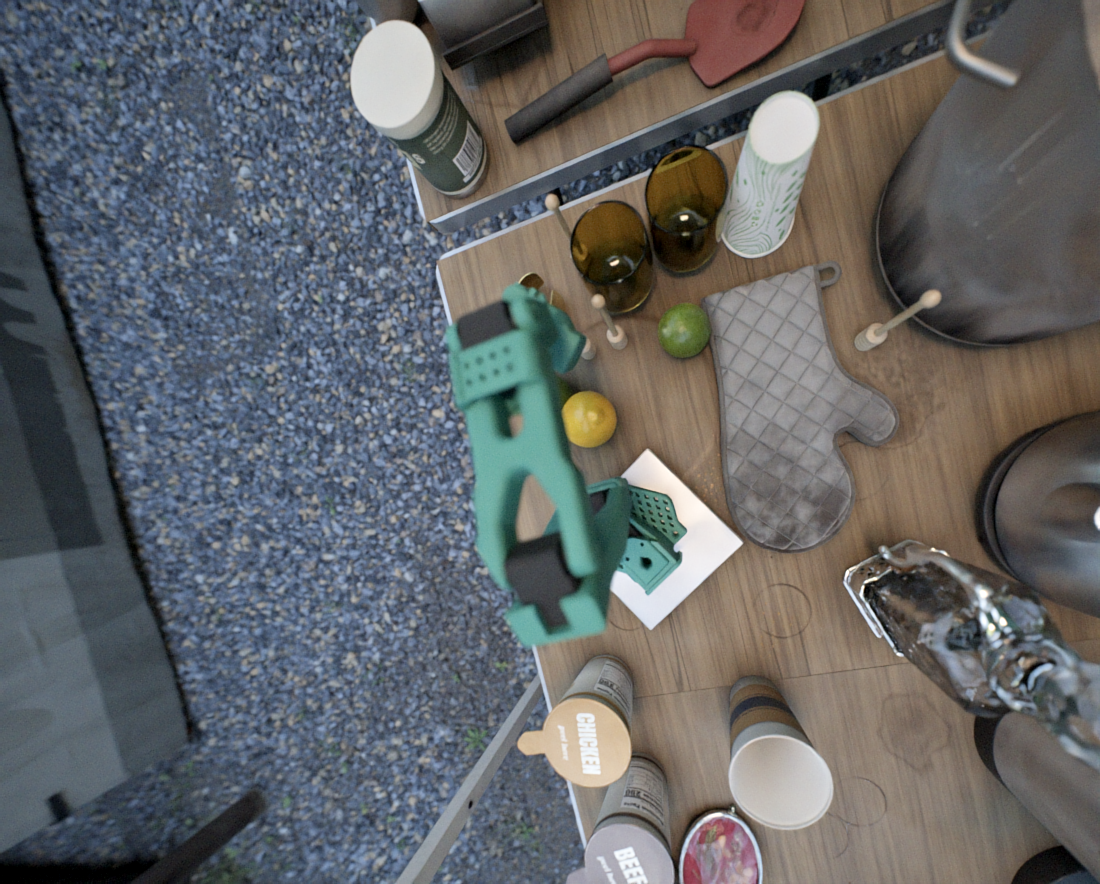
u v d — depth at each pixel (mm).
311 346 1346
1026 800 335
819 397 363
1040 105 191
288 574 1457
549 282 428
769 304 364
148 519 1563
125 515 1580
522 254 431
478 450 189
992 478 352
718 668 431
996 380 359
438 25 359
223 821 1443
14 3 1459
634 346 417
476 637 1327
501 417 200
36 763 1233
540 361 186
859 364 379
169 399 1488
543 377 184
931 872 408
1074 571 293
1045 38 184
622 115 399
